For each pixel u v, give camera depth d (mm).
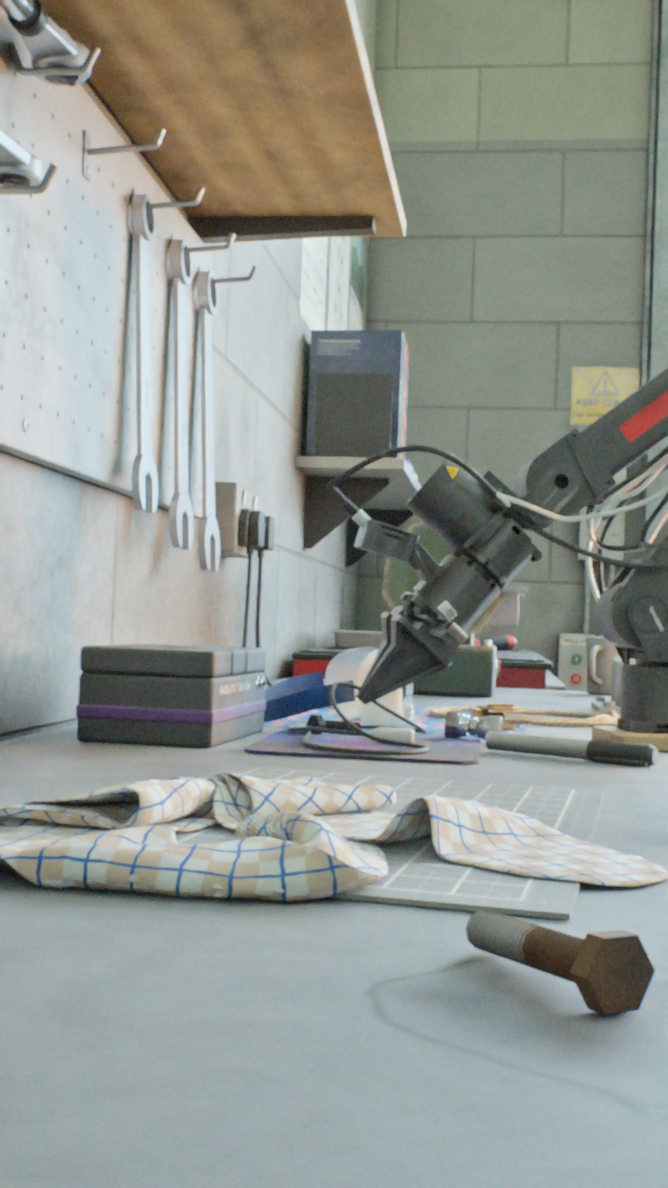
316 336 2314
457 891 460
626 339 3219
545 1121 254
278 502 2119
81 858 446
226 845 462
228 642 1768
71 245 1030
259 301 1901
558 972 342
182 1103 256
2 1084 263
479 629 1711
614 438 1088
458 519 1081
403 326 3295
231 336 1719
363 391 2289
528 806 688
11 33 894
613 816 682
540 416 3243
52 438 1002
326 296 2582
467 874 492
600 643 1997
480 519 1079
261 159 1276
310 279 2366
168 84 1104
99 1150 232
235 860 449
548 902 447
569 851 538
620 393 3215
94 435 1103
